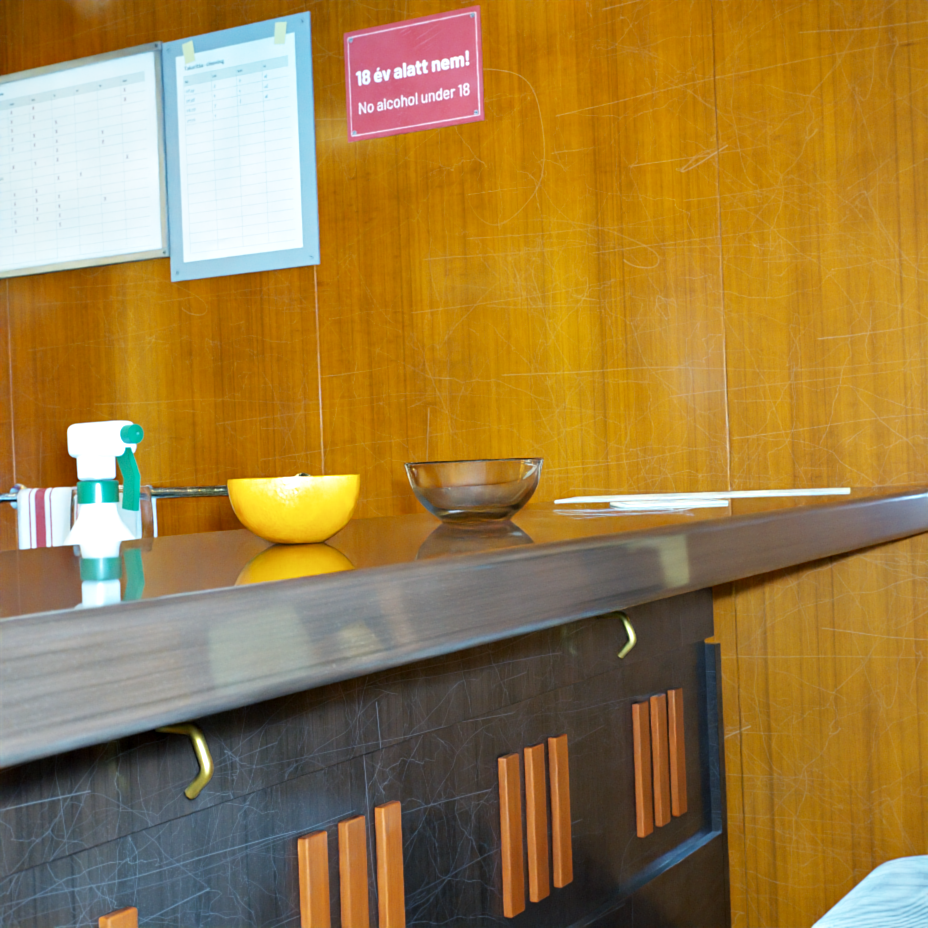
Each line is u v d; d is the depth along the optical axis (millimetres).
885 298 1711
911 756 1707
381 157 2033
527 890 1368
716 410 1811
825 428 1747
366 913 1122
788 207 1764
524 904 1343
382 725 1144
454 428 1986
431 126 1993
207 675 532
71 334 2310
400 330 2024
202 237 2179
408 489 2022
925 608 1696
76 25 2293
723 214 1802
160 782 924
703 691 1775
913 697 1704
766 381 1780
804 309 1757
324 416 2086
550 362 1917
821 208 1745
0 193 2372
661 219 1840
